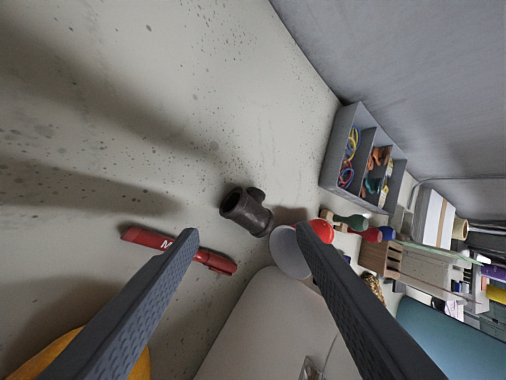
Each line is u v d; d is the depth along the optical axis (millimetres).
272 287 241
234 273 249
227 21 220
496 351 544
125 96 168
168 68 186
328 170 343
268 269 276
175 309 207
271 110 267
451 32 257
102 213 164
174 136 190
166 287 115
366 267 465
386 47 276
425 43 268
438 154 514
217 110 216
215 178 220
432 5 236
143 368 148
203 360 234
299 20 264
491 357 537
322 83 334
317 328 185
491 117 375
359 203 427
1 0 140
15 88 141
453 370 554
